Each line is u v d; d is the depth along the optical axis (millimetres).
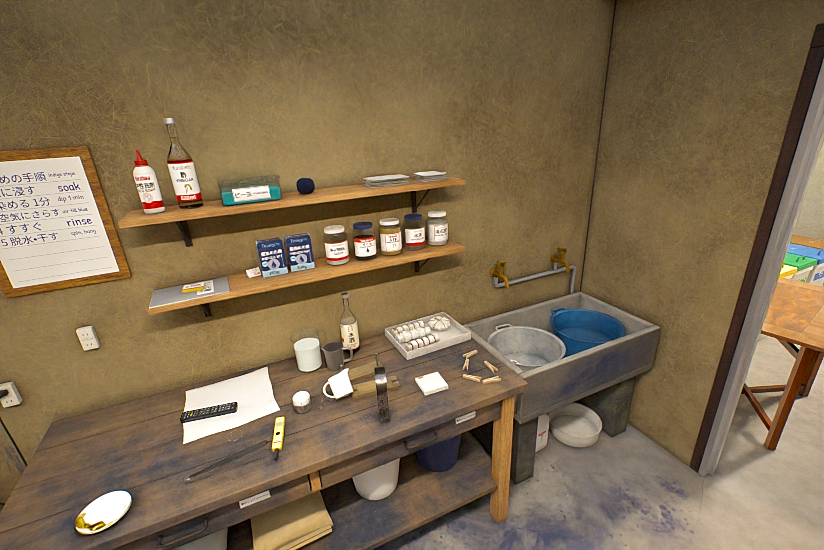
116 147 1305
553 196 2175
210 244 1521
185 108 1350
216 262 1551
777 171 1494
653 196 1961
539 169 2074
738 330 1726
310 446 1291
